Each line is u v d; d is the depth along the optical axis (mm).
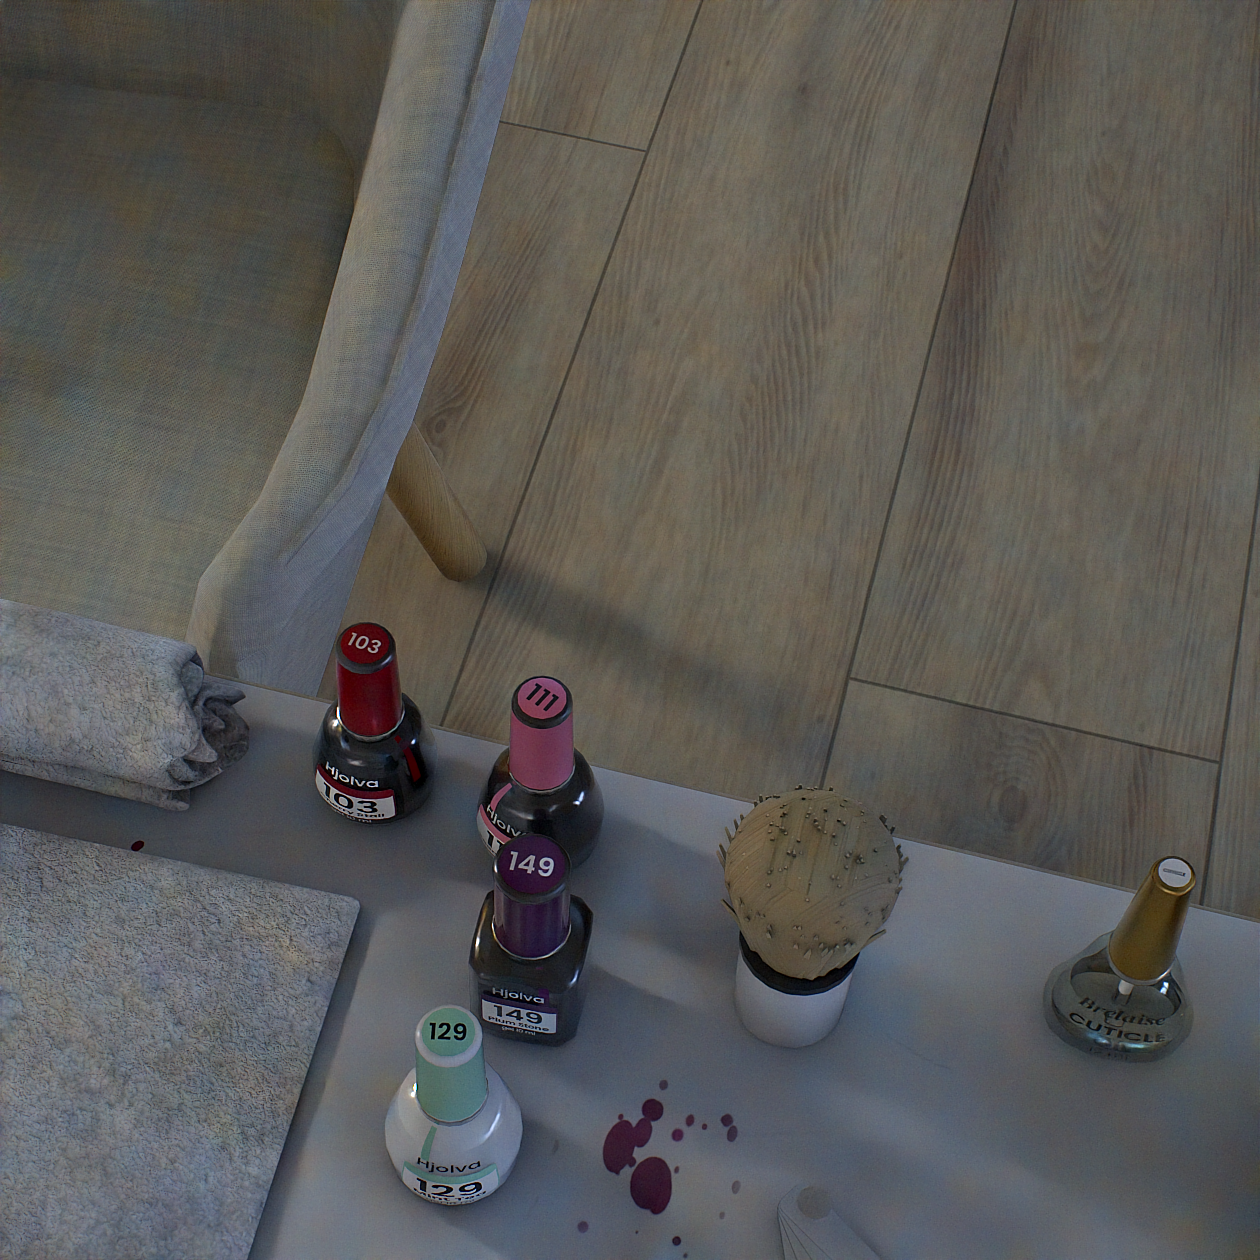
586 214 1893
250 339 1174
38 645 681
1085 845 1586
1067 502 1747
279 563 967
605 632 1669
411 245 982
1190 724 1642
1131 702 1651
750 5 2036
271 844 693
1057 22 2036
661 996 670
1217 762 1626
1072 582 1707
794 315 1840
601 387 1794
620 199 1903
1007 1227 635
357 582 1686
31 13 1261
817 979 633
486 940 638
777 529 1724
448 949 676
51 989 660
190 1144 636
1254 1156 649
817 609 1686
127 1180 629
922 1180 642
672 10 2029
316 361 992
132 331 1166
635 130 1947
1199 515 1744
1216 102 1988
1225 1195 642
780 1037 656
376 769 675
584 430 1770
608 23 2018
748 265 1868
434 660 1652
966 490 1750
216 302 1183
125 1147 635
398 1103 617
